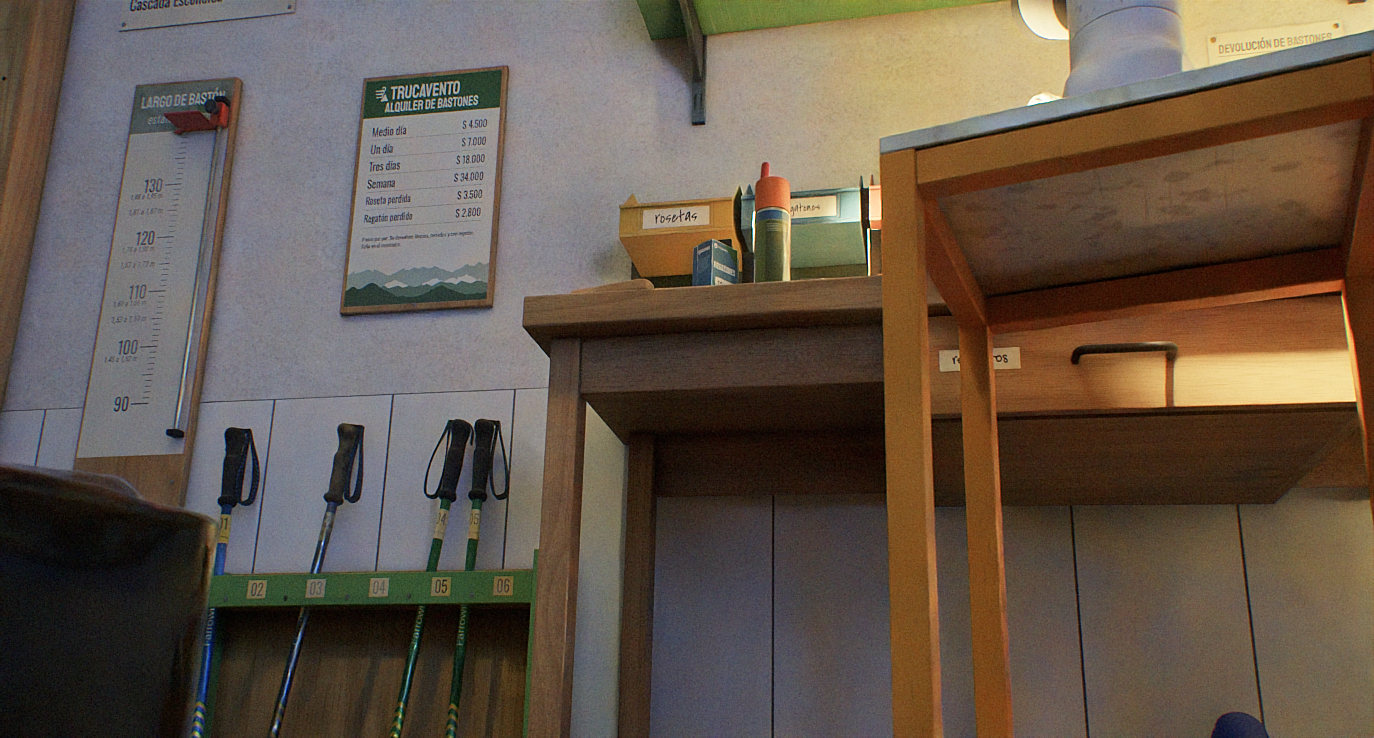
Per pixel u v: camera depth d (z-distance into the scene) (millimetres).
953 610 1930
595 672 2029
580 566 2084
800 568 2000
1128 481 1735
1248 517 1875
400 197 2350
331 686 2112
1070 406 1447
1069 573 1907
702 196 2225
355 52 2484
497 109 2357
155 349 2366
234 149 2483
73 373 2418
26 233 2504
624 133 2297
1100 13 1183
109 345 2391
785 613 1986
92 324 2440
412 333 2280
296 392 2300
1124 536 1905
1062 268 1306
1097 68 1093
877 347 1538
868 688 1926
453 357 2248
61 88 2619
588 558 2085
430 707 2063
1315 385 1396
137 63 2595
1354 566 1827
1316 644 1809
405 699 1984
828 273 2117
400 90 2418
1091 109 1016
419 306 2276
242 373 2336
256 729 2121
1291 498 1869
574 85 2350
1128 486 1760
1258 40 2072
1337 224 1195
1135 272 1310
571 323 1593
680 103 2288
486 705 2042
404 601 1944
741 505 2051
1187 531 1887
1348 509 1849
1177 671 1838
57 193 2546
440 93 2395
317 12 2532
